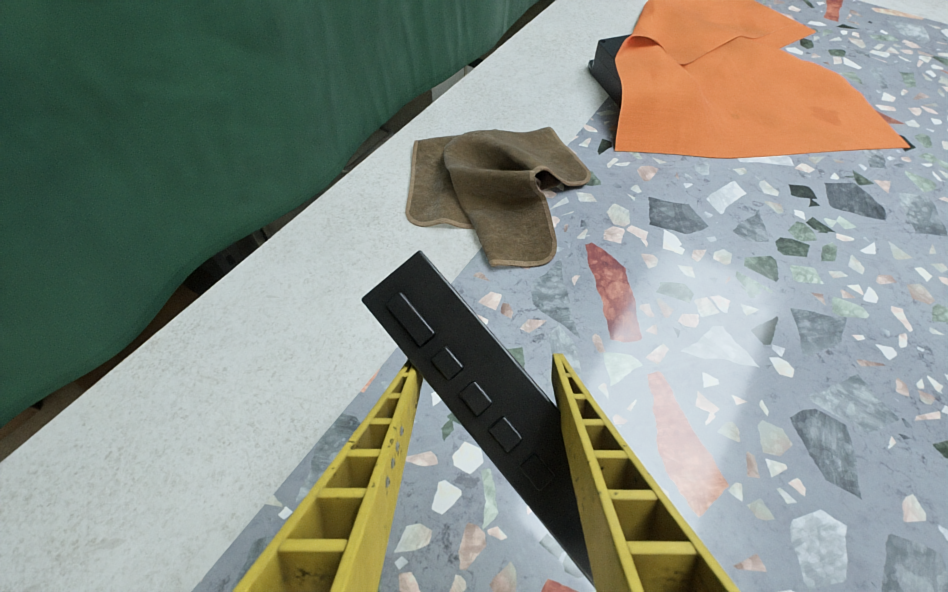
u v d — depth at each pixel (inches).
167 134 12.55
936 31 25.93
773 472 12.35
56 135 10.60
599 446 5.11
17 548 11.00
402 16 18.15
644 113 19.23
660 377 13.79
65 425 12.64
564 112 21.03
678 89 19.38
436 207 17.17
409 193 17.75
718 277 15.93
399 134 19.87
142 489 11.79
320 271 15.74
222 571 10.78
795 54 24.18
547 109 21.12
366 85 18.18
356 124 18.61
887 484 12.25
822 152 19.80
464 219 17.10
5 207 10.05
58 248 11.31
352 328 14.54
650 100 19.15
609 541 3.61
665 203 17.85
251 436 12.60
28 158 10.23
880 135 20.48
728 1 27.09
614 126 20.42
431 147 18.92
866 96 22.21
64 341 12.40
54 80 10.13
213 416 12.88
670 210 17.65
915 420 13.26
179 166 13.31
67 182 11.13
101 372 27.22
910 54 24.48
